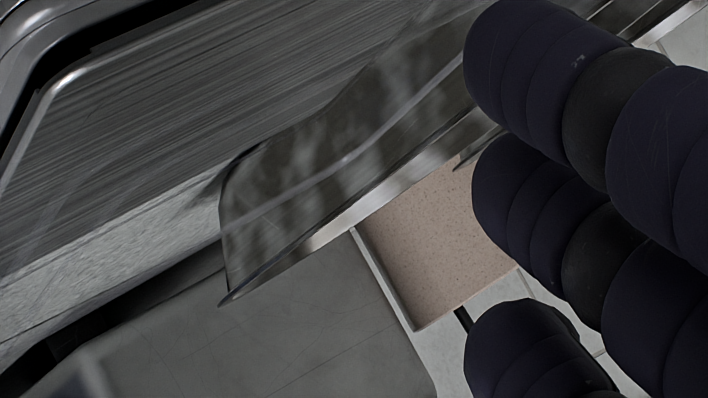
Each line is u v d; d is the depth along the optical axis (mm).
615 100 131
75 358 484
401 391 577
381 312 590
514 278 779
